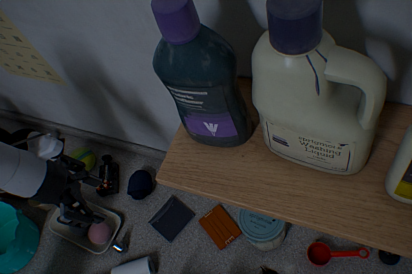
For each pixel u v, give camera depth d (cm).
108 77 86.3
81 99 103.8
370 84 38.8
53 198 67.2
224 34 58.9
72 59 85.0
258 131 60.6
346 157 48.9
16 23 80.0
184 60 43.6
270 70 40.6
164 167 61.3
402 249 47.9
